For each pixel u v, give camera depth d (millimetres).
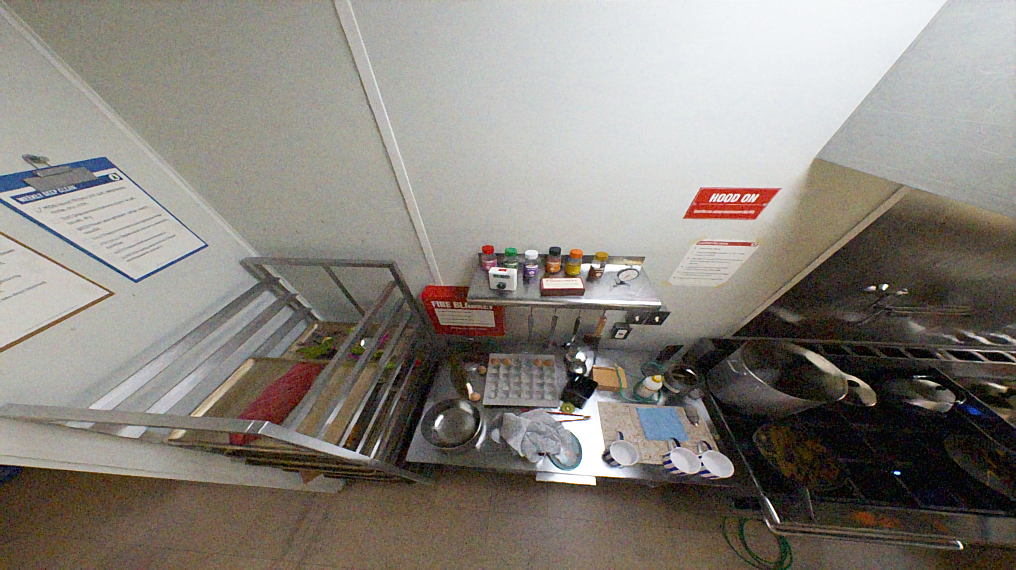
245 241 998
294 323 1144
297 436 573
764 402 1009
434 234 912
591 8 481
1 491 1644
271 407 840
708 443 979
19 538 1472
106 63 596
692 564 1349
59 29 555
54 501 1600
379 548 1415
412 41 532
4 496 1624
